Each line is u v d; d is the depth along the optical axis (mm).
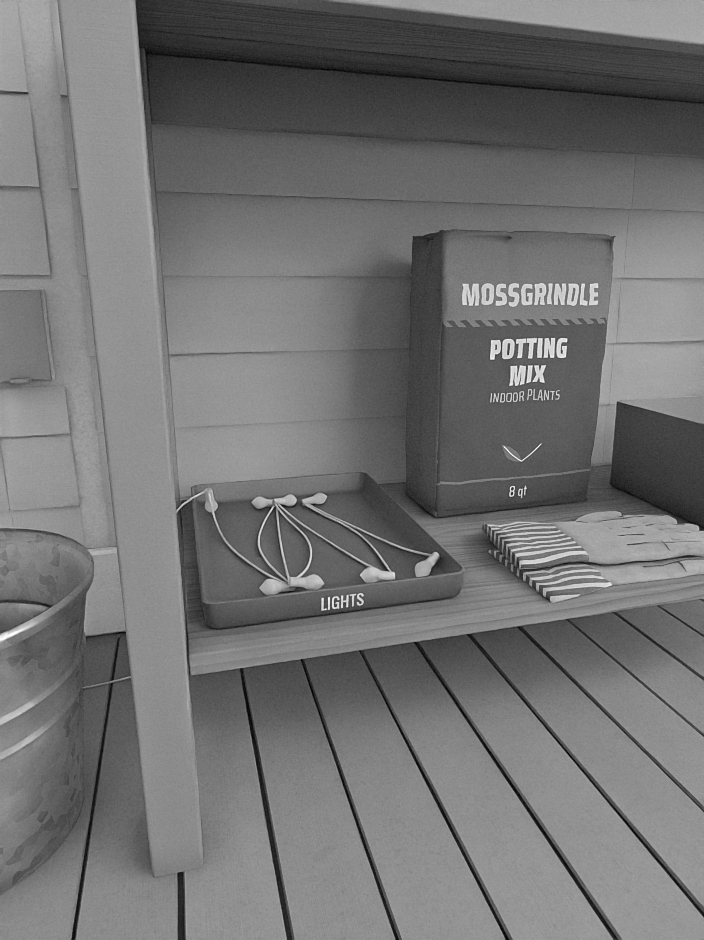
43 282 827
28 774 543
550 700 816
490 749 733
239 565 683
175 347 885
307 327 928
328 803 654
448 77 811
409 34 671
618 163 989
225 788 673
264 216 874
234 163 844
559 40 687
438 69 781
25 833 556
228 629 563
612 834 618
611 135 896
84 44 392
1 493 877
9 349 802
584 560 667
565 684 849
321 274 911
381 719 780
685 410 971
